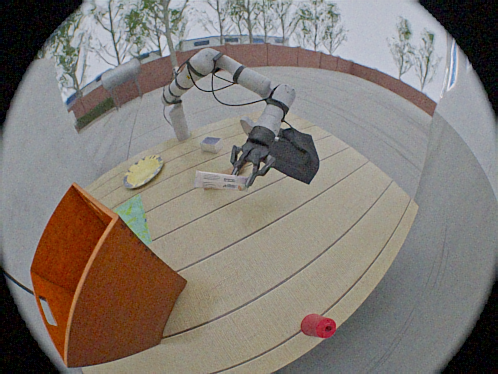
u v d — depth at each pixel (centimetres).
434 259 32.9
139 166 75.5
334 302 33.8
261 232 49.6
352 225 48.6
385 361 15.1
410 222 45.7
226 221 52.7
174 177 68.2
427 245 47.0
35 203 50.7
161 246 47.0
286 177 64.5
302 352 25.9
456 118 50.7
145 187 65.5
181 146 85.4
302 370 40.9
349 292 34.8
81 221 24.6
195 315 33.7
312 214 52.7
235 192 60.6
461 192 29.7
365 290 34.1
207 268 42.6
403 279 49.2
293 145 79.0
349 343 40.6
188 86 51.8
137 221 53.4
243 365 24.5
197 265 43.2
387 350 19.1
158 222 53.1
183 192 61.9
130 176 70.2
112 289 14.1
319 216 52.0
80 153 168.1
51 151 84.9
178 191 62.5
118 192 64.9
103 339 9.6
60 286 14.4
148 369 19.5
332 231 48.0
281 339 29.1
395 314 32.9
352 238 45.5
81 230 24.5
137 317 19.1
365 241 44.2
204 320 32.9
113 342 11.5
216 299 36.9
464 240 16.5
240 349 27.7
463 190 27.8
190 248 46.7
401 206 51.4
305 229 49.3
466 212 20.6
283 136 84.5
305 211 53.6
